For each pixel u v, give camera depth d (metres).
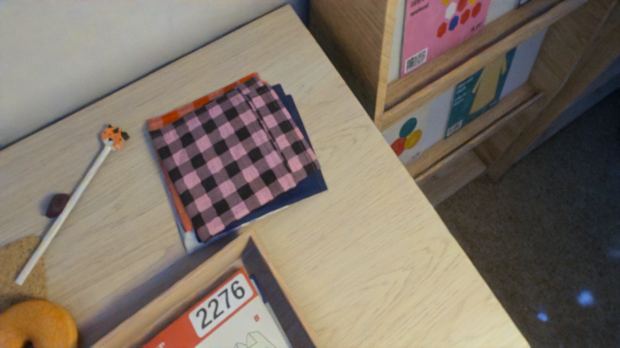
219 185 0.464
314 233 0.458
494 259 1.432
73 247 0.452
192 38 0.571
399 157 0.981
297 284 0.434
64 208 0.460
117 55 0.520
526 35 0.735
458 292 0.430
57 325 0.379
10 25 0.418
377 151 0.501
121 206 0.472
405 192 0.478
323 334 0.413
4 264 0.440
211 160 0.477
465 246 1.453
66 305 0.426
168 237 0.456
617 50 0.926
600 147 1.618
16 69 0.456
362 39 0.527
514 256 1.436
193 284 0.408
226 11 0.570
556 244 1.454
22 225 0.463
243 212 0.446
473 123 1.083
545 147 1.619
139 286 0.434
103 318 0.420
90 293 0.431
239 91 0.528
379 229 0.459
